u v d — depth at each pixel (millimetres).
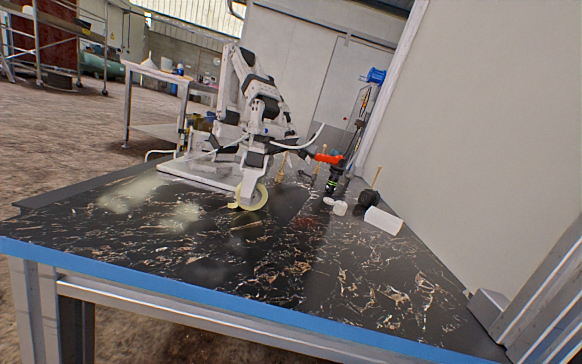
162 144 2954
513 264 301
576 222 221
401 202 615
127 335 788
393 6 7489
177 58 10127
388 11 7518
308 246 338
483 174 386
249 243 302
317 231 391
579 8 311
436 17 724
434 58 662
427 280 346
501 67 413
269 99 364
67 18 4689
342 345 258
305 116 5660
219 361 796
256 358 840
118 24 8573
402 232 505
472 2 557
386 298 278
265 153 364
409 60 839
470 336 259
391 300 278
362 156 1011
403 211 593
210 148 481
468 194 405
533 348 227
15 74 4336
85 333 300
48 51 4535
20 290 237
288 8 4982
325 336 244
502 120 380
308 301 237
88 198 292
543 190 291
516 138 347
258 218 374
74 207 268
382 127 914
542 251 274
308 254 318
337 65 5171
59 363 271
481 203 374
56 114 2842
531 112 336
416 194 558
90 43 7752
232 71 424
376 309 256
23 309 245
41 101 3191
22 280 233
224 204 385
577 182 260
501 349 254
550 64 328
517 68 380
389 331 231
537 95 334
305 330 242
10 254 211
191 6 9740
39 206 257
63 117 2812
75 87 4992
